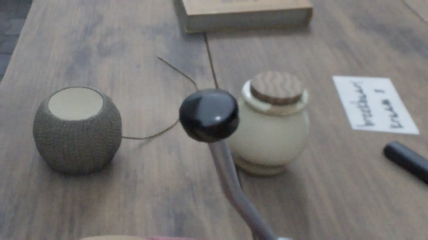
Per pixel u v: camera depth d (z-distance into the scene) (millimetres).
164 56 593
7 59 2419
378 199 394
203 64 571
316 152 440
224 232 378
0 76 2293
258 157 396
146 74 564
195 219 390
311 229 375
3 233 395
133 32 648
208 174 428
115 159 453
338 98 499
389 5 641
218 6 628
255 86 384
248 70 552
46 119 414
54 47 634
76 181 435
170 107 510
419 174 403
